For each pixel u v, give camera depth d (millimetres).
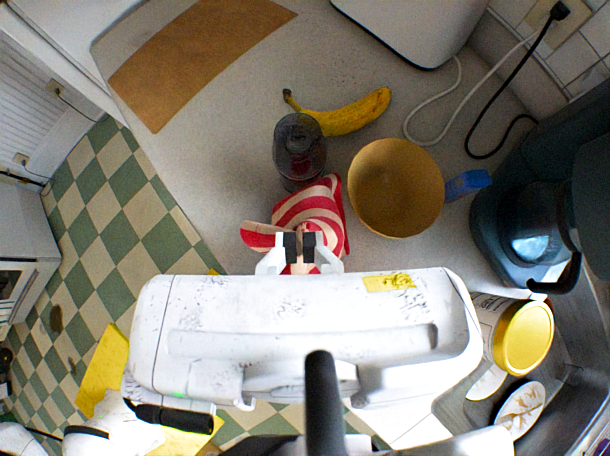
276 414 1215
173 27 436
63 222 1329
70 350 1246
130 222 1321
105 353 494
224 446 1192
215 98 415
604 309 364
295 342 131
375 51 422
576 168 187
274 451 75
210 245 392
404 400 124
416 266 385
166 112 413
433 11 281
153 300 144
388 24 363
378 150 354
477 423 527
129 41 439
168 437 473
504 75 403
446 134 405
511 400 522
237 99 414
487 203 357
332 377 51
